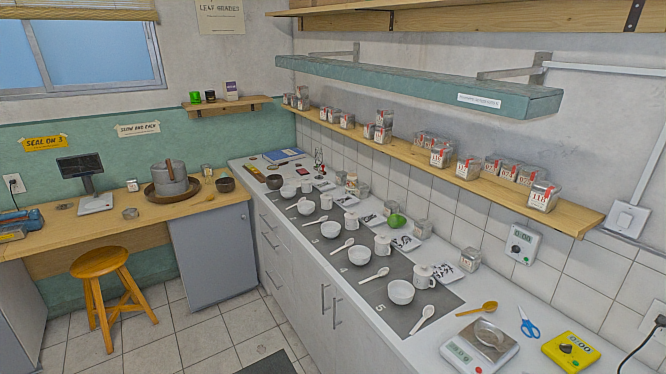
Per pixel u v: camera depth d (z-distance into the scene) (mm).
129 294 2263
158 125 2159
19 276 1935
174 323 2221
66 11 1689
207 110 2273
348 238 1559
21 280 1947
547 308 1167
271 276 2220
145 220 1808
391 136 1690
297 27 2312
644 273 922
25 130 1822
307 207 1793
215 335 2134
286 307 2076
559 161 1054
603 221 987
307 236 1575
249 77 2355
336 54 1734
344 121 1791
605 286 1013
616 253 969
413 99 1530
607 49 887
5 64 1768
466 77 950
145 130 2130
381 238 1428
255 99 2277
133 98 2033
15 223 1660
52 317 2255
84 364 1949
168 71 2078
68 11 1693
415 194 1651
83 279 1985
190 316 2275
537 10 995
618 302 993
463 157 1185
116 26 1925
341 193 1988
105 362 1961
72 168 1773
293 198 1929
